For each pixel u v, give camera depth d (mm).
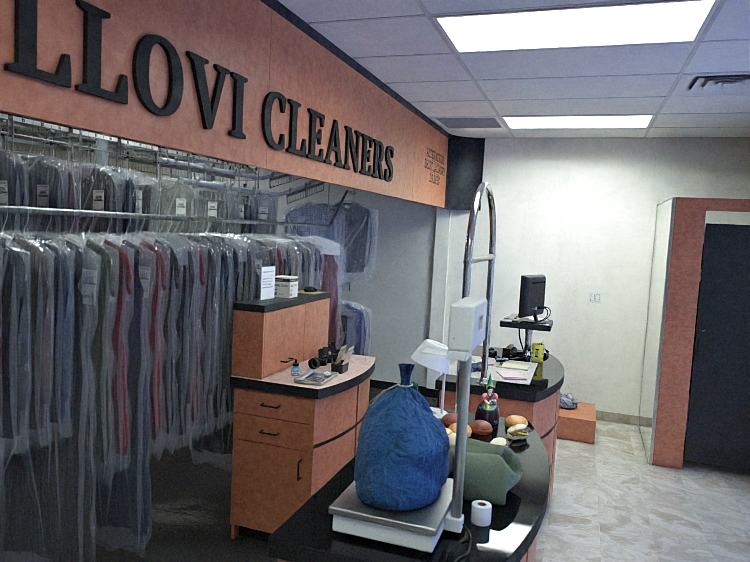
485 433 2705
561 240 6123
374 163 4071
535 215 6193
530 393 3490
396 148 4536
